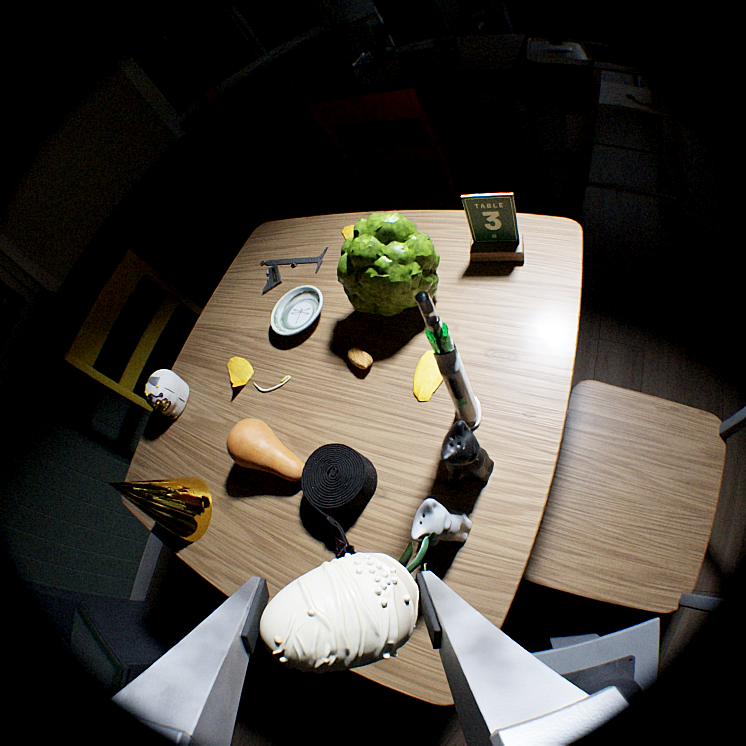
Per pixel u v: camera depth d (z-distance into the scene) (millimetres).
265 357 596
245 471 511
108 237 1003
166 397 574
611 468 577
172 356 1379
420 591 104
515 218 448
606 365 1090
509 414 412
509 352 445
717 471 466
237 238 1529
